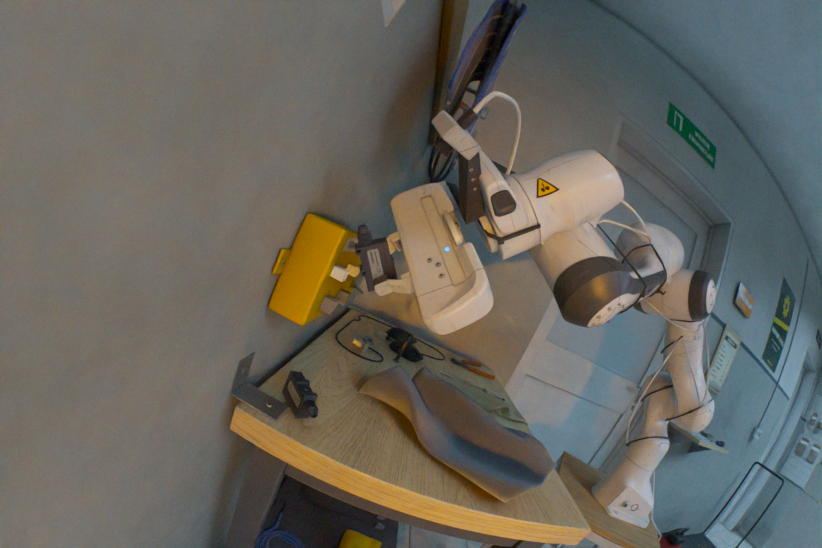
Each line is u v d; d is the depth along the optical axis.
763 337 0.982
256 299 0.303
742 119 0.852
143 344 0.148
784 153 0.701
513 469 0.373
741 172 0.947
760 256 0.963
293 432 0.319
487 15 0.329
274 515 0.705
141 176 0.106
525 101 1.011
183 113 0.112
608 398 1.215
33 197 0.051
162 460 0.198
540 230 0.305
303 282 0.330
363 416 0.427
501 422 0.615
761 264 0.965
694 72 0.896
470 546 1.050
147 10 0.058
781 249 0.940
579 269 0.312
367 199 0.582
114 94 0.069
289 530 0.675
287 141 0.221
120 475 0.134
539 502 0.351
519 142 1.023
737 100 0.786
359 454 0.336
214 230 0.185
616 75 0.975
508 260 1.049
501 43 0.412
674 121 0.965
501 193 0.269
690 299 0.421
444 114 0.240
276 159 0.220
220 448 0.349
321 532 0.722
